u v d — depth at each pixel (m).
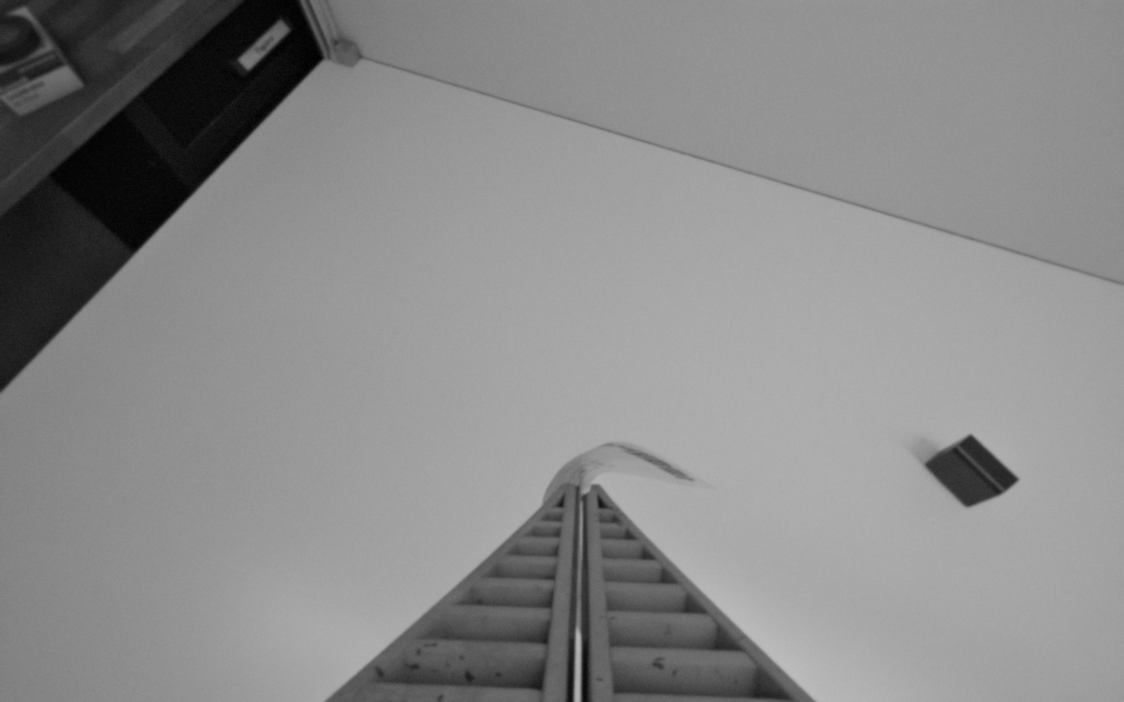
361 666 0.550
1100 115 0.569
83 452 0.662
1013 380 0.654
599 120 0.853
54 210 1.457
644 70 0.751
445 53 0.877
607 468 0.172
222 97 1.057
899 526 0.587
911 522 0.589
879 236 0.753
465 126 0.880
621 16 0.703
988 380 0.655
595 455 0.200
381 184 0.832
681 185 0.807
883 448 0.625
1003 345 0.674
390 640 0.559
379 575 0.587
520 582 0.102
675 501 0.608
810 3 0.600
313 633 0.565
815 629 0.548
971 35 0.561
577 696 0.531
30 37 0.828
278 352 0.712
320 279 0.760
